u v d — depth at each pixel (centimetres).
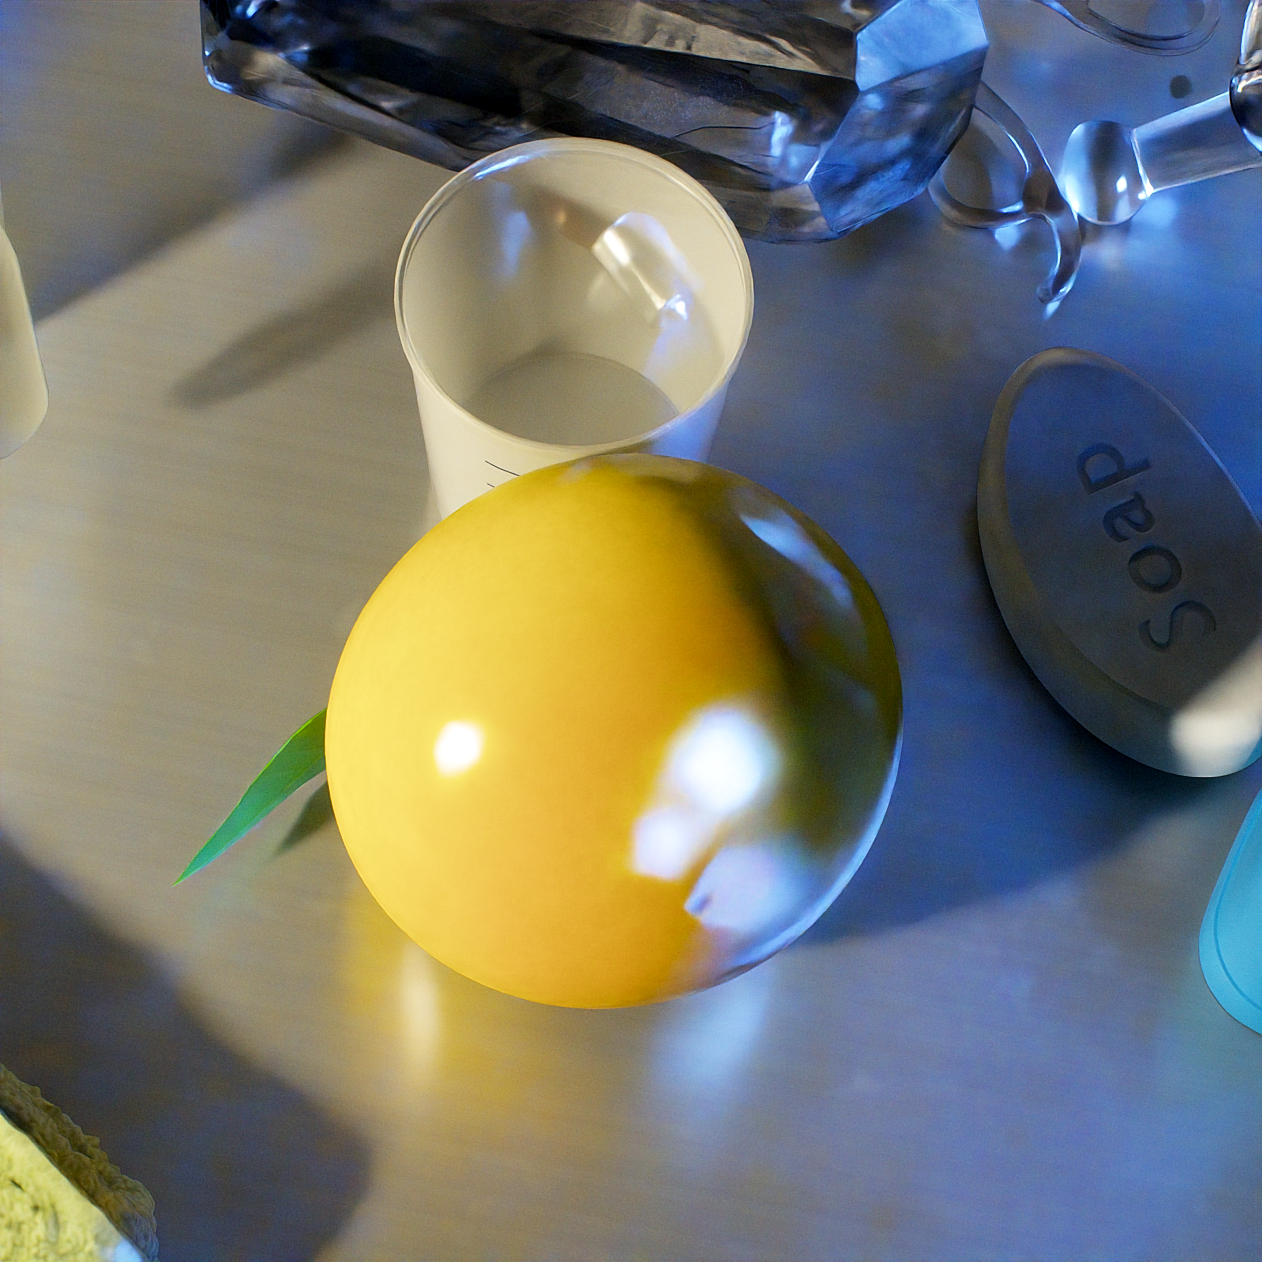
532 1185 60.7
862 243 69.1
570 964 56.1
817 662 55.3
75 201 69.0
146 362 67.5
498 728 54.0
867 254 69.0
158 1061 61.5
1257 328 68.6
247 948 62.4
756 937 56.8
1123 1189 61.0
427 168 69.6
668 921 55.4
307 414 67.1
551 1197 60.6
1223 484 64.2
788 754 54.9
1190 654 62.3
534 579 54.5
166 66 70.4
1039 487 63.9
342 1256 60.1
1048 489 63.9
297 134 69.8
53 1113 59.5
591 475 56.2
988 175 69.9
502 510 56.0
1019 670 65.2
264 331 67.9
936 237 69.2
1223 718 61.3
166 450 66.7
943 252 69.1
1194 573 63.4
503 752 54.0
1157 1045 62.2
